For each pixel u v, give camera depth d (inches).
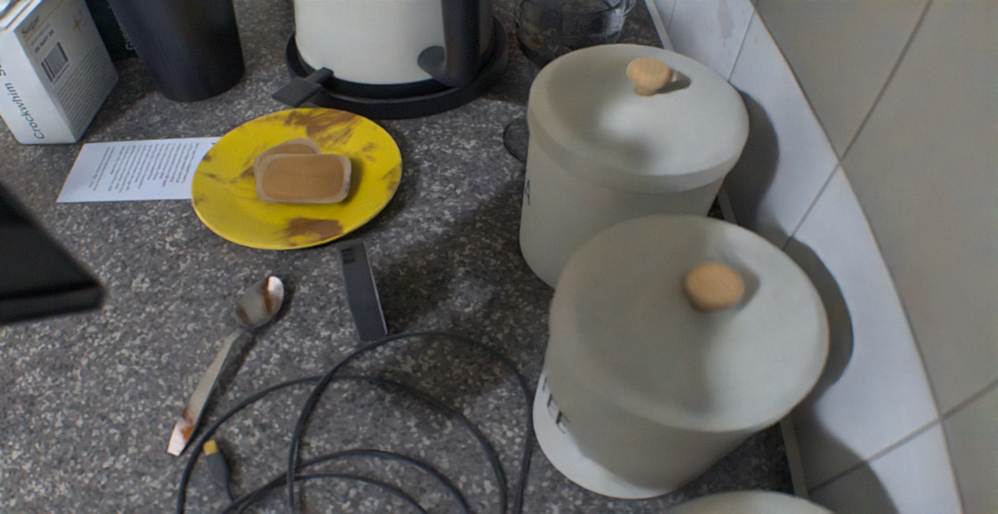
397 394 15.32
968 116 8.41
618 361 9.74
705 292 9.50
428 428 14.84
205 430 14.65
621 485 12.91
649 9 24.67
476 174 19.33
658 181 12.41
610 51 14.07
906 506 9.86
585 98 13.01
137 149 19.93
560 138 12.67
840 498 12.18
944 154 9.14
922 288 9.92
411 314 16.58
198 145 19.99
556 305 10.54
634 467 11.68
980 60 7.90
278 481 13.84
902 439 10.27
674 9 22.22
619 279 10.52
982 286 8.37
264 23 23.95
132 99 21.44
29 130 19.45
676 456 10.78
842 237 12.55
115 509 13.39
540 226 15.50
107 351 15.76
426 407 15.14
